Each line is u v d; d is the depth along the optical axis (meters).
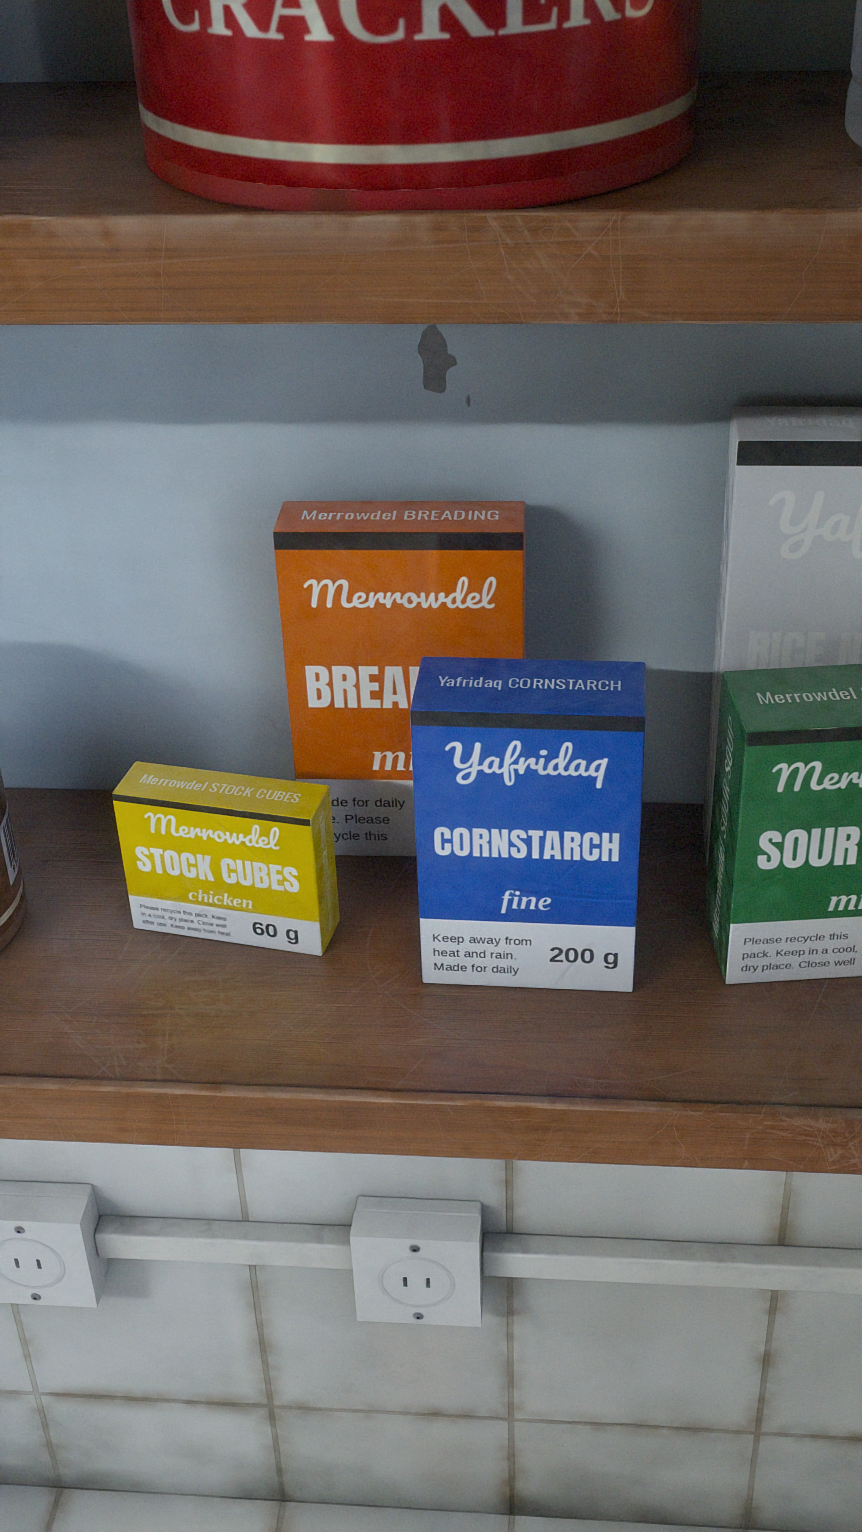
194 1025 0.661
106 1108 0.630
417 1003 0.667
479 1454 1.055
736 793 0.627
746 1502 1.059
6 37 0.618
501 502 0.681
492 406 0.681
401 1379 1.020
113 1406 1.059
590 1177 0.910
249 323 0.458
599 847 0.631
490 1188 0.921
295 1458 1.073
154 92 0.477
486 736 0.609
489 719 0.605
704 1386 0.999
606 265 0.440
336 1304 0.986
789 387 0.666
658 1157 0.619
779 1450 1.027
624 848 0.630
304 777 0.729
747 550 0.650
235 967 0.689
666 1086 0.625
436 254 0.442
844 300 0.440
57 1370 1.044
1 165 0.519
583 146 0.456
